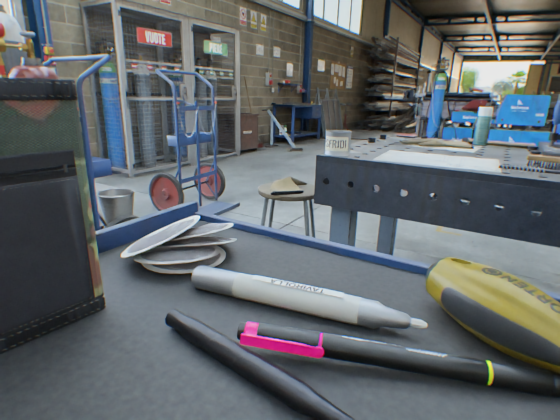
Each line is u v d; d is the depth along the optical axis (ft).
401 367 0.542
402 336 0.648
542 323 0.533
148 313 0.696
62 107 0.578
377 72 43.359
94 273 0.677
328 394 0.518
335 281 0.833
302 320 0.687
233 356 0.544
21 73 5.467
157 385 0.526
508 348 0.565
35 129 0.555
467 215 4.056
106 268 0.867
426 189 4.208
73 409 0.483
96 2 13.985
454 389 0.532
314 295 0.685
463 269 0.656
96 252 0.674
